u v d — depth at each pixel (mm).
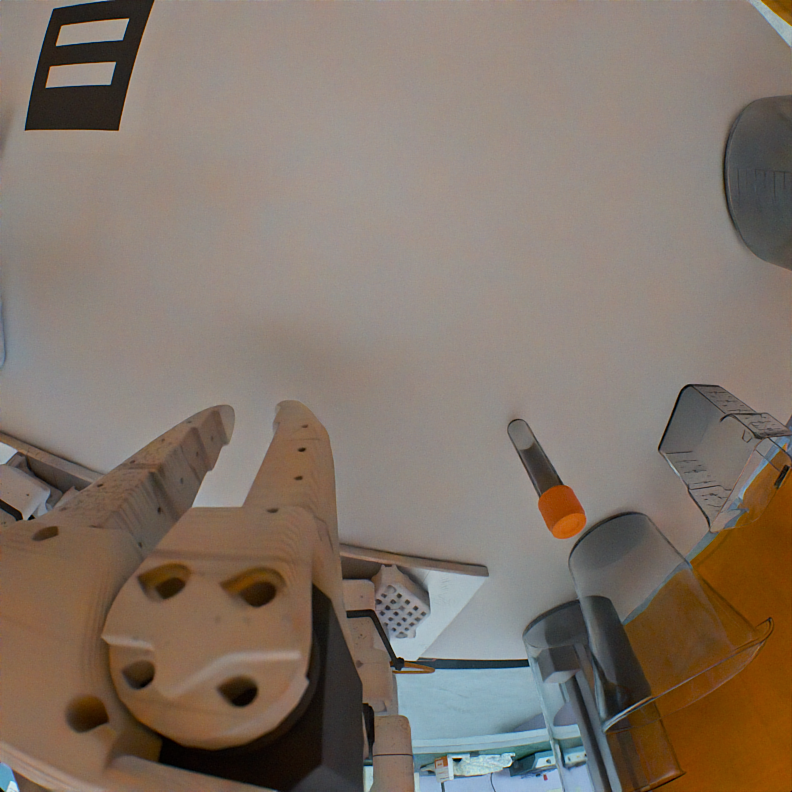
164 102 127
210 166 144
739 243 167
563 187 156
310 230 162
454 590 272
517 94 136
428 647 338
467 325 187
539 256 172
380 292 177
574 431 220
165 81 122
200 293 171
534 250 170
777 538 223
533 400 209
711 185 152
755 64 113
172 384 193
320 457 76
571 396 209
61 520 53
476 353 194
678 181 152
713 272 175
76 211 144
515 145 147
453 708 1800
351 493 233
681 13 106
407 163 150
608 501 252
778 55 106
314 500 63
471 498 240
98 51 107
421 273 174
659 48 119
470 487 235
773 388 217
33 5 81
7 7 75
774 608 206
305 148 145
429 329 187
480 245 169
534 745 1142
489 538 260
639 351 197
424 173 153
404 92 135
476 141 146
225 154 142
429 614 261
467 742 1091
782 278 176
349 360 192
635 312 186
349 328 184
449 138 146
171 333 179
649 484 249
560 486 155
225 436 103
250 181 149
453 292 179
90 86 115
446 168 152
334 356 191
